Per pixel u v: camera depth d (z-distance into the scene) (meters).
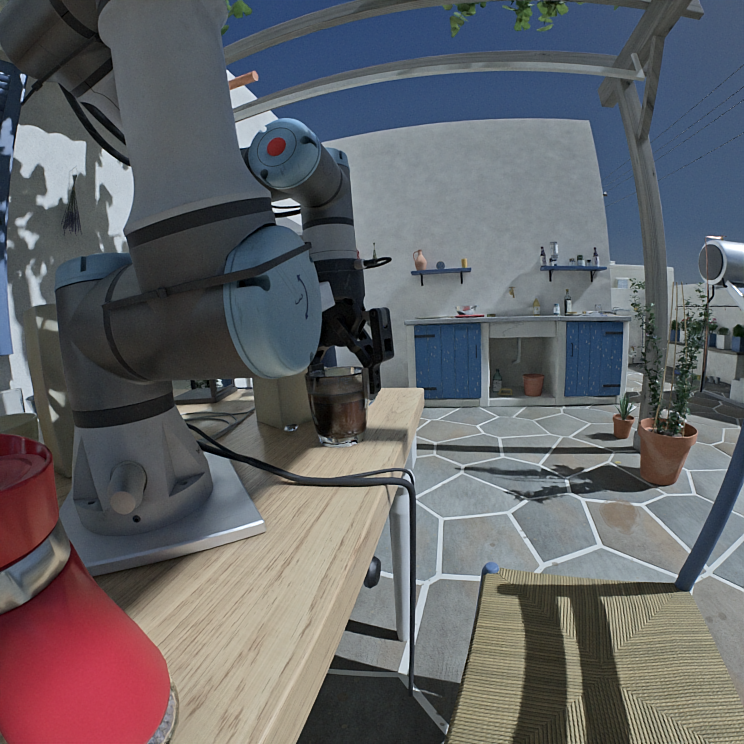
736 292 2.059
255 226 0.154
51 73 0.110
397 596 0.738
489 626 0.391
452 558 1.126
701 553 0.323
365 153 3.452
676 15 0.654
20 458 0.069
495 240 3.302
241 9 1.078
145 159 0.123
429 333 3.095
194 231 0.134
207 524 0.214
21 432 0.283
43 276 1.015
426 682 0.634
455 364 3.086
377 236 3.626
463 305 3.535
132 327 0.163
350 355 3.983
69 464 0.297
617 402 2.739
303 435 0.441
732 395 2.303
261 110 1.651
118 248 1.401
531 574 0.482
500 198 3.188
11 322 0.890
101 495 0.185
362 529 0.226
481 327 2.980
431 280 3.573
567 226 3.051
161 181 0.127
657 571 0.803
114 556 0.166
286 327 0.169
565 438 2.131
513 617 0.397
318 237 0.343
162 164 0.124
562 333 2.784
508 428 2.473
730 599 0.562
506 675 0.303
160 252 0.135
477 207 3.277
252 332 0.150
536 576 0.474
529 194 3.092
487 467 1.858
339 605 0.166
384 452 0.368
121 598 0.144
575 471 1.646
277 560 0.193
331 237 0.342
